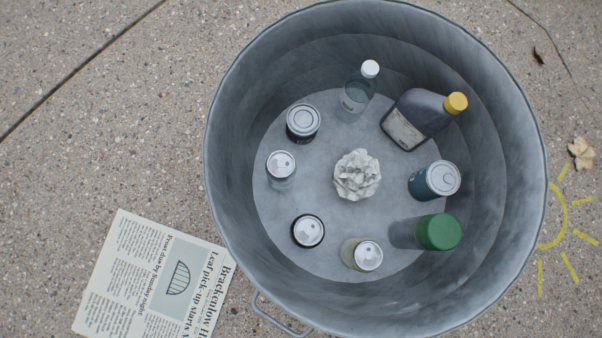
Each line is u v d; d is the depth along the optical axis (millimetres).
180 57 760
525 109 513
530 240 462
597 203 758
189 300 637
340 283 654
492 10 869
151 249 653
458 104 522
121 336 609
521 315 679
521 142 530
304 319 413
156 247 655
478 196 621
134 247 651
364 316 481
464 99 525
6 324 593
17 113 699
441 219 508
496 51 836
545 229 730
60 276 627
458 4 862
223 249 665
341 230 691
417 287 574
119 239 652
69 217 657
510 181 548
